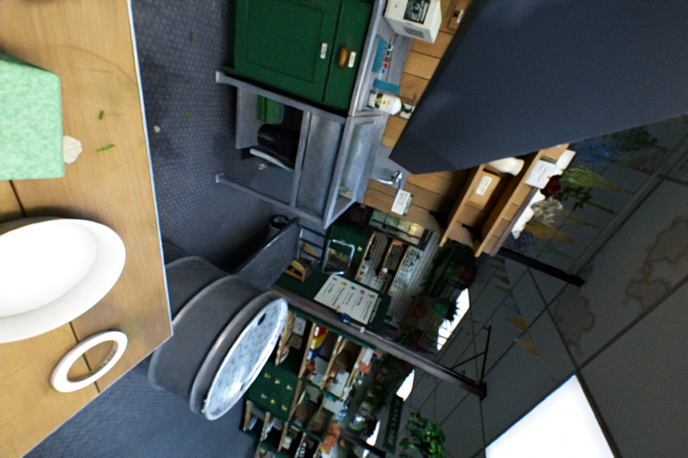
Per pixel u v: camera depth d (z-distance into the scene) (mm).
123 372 557
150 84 1190
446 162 63
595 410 1434
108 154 375
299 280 3285
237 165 1944
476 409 2592
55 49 288
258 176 2246
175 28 1196
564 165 2839
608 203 1986
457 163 62
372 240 5116
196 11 1252
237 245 2358
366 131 1825
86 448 1659
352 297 3280
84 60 313
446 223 1899
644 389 1258
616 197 1932
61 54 294
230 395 1360
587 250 1821
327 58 1281
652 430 1164
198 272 1371
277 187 2622
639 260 1553
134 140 400
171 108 1321
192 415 2827
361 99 1318
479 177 1605
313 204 1688
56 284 374
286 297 2901
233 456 5083
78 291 395
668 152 1659
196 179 1641
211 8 1313
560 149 1467
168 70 1238
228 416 3916
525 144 51
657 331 1305
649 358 1291
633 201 1627
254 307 1273
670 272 1358
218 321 1177
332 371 3265
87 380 471
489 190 1618
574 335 1793
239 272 2016
